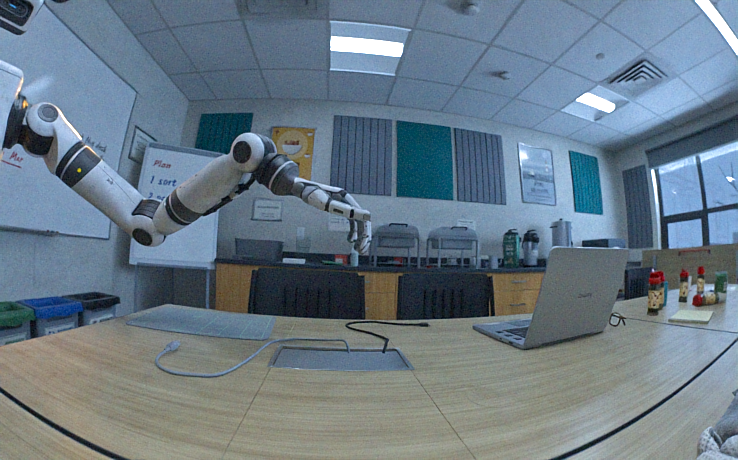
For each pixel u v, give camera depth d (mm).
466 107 2712
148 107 1956
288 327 700
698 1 476
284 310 1090
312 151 2689
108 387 247
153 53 1794
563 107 2369
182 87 2371
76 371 249
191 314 699
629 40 1238
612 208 2988
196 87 2403
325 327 729
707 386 166
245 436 232
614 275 519
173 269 2120
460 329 724
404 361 493
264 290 1080
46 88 877
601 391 278
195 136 2611
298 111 2732
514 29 1541
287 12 1572
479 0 1359
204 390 313
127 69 1576
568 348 483
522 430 238
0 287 679
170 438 198
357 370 441
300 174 2655
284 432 251
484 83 2250
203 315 709
